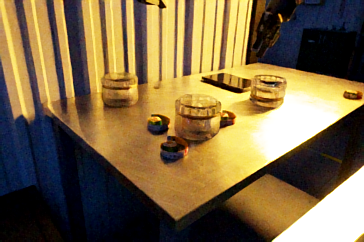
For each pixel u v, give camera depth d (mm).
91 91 1026
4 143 897
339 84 1277
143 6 1075
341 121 894
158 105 923
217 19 1382
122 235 1306
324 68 5076
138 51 1134
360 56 4940
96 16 972
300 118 860
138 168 567
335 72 4950
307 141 732
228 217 1442
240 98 1026
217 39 1429
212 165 587
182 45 1287
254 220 1429
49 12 867
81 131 718
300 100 1030
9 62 818
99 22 986
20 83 874
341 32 4744
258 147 671
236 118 840
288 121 833
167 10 1167
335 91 1163
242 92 1100
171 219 444
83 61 984
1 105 857
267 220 1432
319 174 2172
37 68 888
